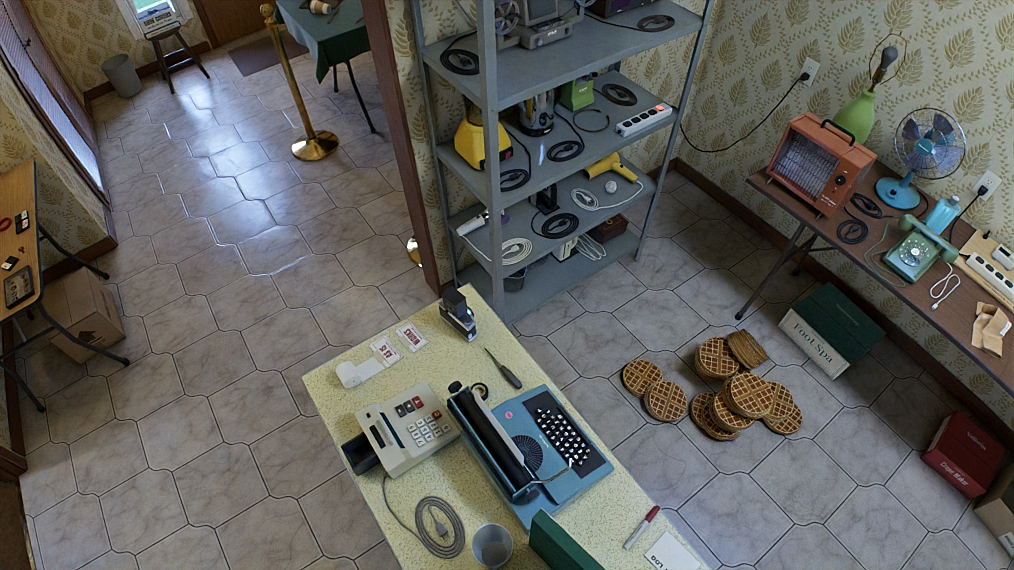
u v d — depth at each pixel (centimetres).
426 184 197.3
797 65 211.6
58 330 200.6
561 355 235.4
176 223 291.3
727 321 244.5
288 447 211.8
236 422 218.4
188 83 384.3
